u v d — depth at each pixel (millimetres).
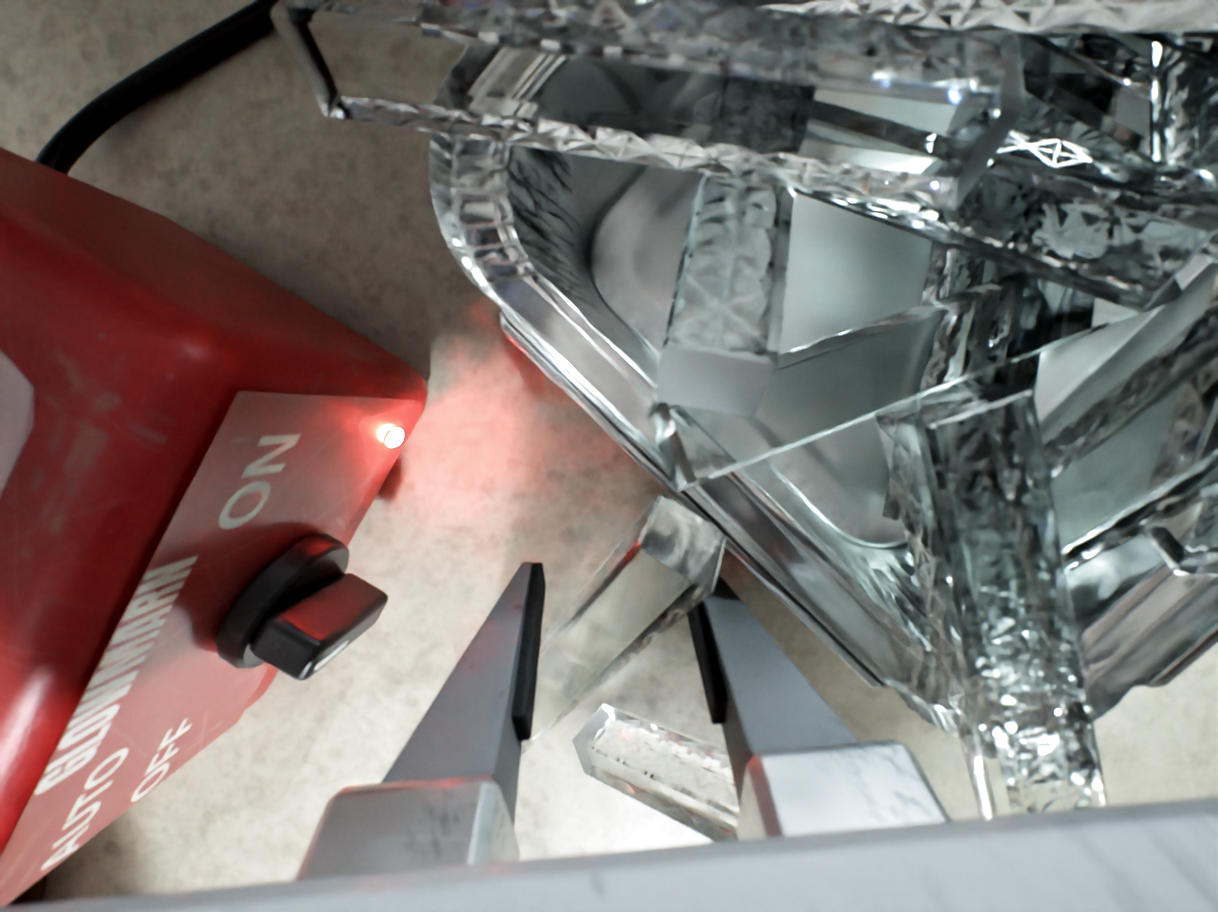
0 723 61
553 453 125
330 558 99
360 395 89
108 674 67
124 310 56
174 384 56
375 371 95
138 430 56
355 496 108
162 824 139
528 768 134
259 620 86
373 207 119
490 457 125
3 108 119
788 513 85
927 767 132
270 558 89
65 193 79
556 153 93
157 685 79
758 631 77
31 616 59
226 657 89
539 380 123
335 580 105
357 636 103
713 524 79
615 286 120
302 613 91
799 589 85
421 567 129
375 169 118
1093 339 119
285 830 138
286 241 121
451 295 121
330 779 136
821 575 85
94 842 140
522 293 81
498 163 79
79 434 55
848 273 118
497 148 79
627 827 136
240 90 117
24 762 64
